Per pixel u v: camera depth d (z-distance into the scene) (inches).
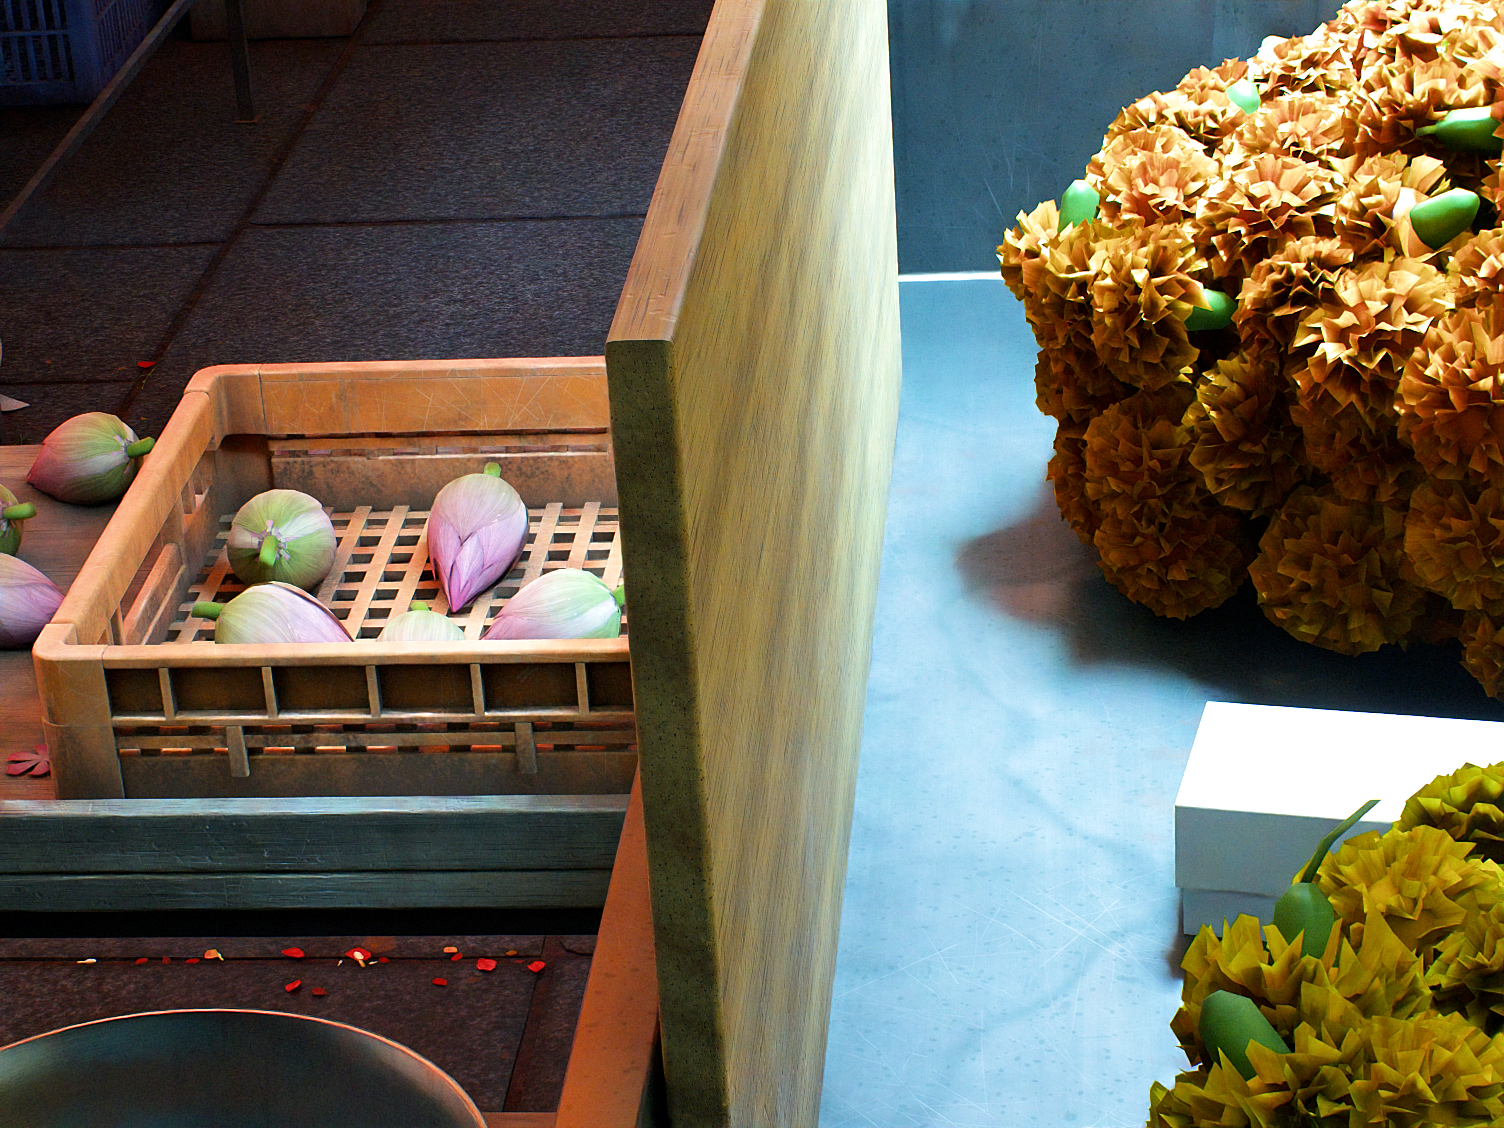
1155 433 41.26
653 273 23.88
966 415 48.76
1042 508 45.79
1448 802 29.41
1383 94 41.28
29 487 73.60
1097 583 43.66
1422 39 42.60
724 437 25.81
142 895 58.66
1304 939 26.73
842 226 38.41
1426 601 40.98
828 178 36.48
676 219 24.85
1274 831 35.15
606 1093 24.96
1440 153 41.43
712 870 24.57
